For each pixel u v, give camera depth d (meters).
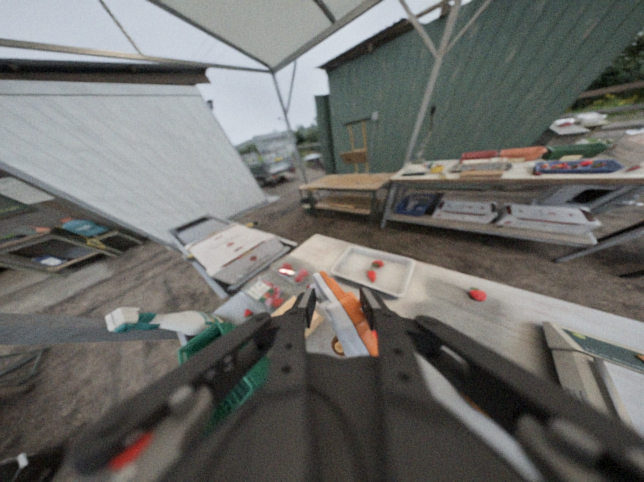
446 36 0.949
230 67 1.376
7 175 1.949
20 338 0.243
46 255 2.317
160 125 1.919
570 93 1.342
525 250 1.296
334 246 0.664
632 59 4.160
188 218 2.617
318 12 1.092
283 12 1.085
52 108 1.399
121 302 1.685
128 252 2.790
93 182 1.744
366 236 1.873
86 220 2.418
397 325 0.065
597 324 0.303
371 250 0.552
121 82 1.601
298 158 2.433
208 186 2.621
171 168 2.174
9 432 0.910
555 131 1.654
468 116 1.753
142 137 1.857
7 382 1.168
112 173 1.814
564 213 1.105
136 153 1.879
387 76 1.834
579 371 0.230
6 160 1.356
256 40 1.306
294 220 2.625
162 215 2.339
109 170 1.788
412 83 1.775
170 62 1.127
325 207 2.180
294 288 0.515
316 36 1.244
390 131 2.262
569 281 1.034
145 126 1.836
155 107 1.827
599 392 0.208
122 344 1.257
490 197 2.089
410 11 0.949
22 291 2.307
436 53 1.020
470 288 0.391
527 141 1.675
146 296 1.695
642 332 0.282
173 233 1.235
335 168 3.506
